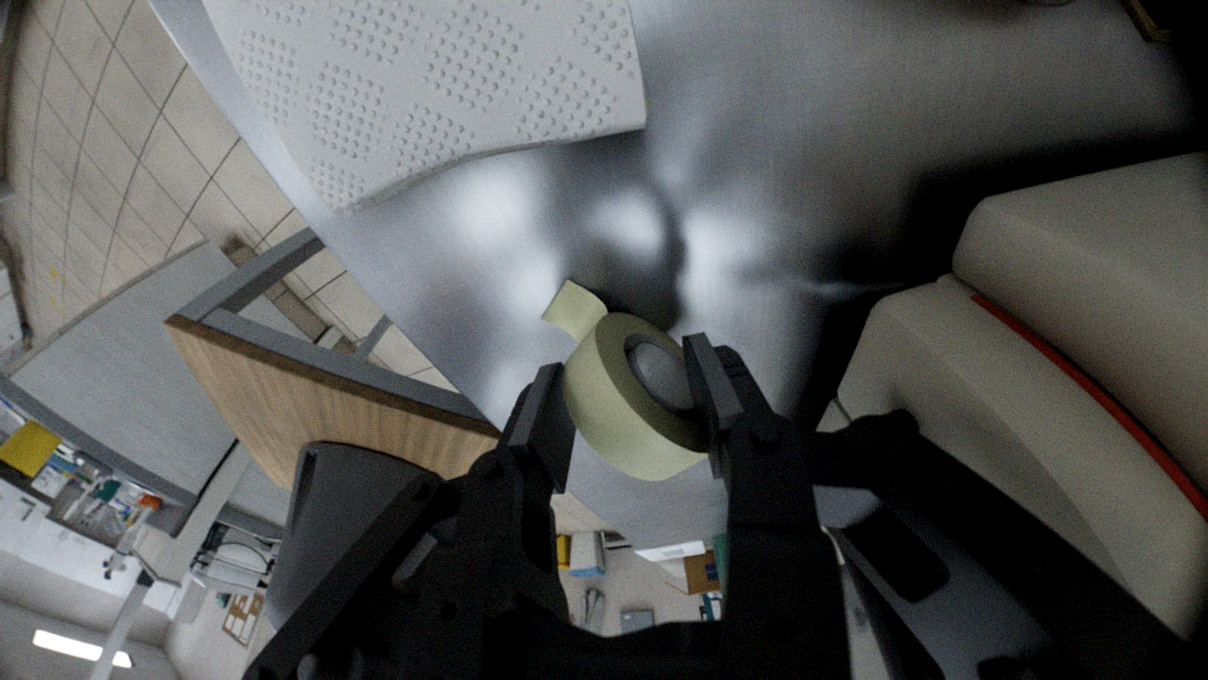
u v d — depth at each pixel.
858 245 0.083
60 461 0.510
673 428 0.071
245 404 0.243
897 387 0.071
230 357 0.193
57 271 0.718
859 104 0.054
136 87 0.399
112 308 0.435
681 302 0.102
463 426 0.268
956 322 0.056
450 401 0.280
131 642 1.551
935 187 0.065
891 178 0.066
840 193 0.072
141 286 0.513
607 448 0.075
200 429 0.624
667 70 0.054
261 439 0.299
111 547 1.839
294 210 0.812
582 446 0.173
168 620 2.152
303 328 1.064
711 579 0.666
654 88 0.057
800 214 0.078
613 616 3.075
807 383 0.138
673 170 0.071
